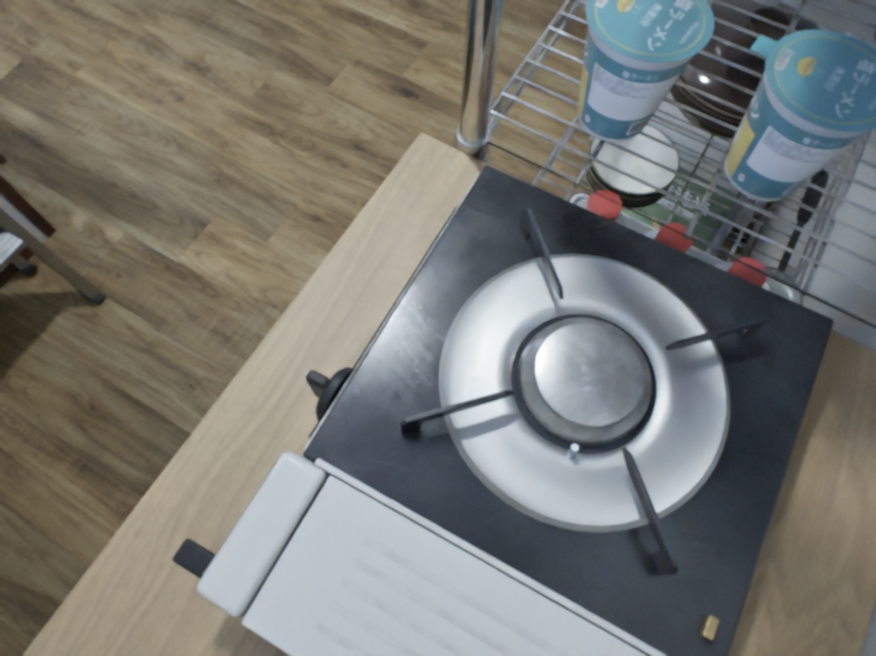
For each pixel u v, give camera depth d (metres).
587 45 0.478
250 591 0.327
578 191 1.559
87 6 1.781
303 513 0.346
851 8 1.004
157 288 1.434
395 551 0.336
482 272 0.431
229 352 1.375
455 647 0.317
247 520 0.341
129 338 1.384
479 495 0.371
